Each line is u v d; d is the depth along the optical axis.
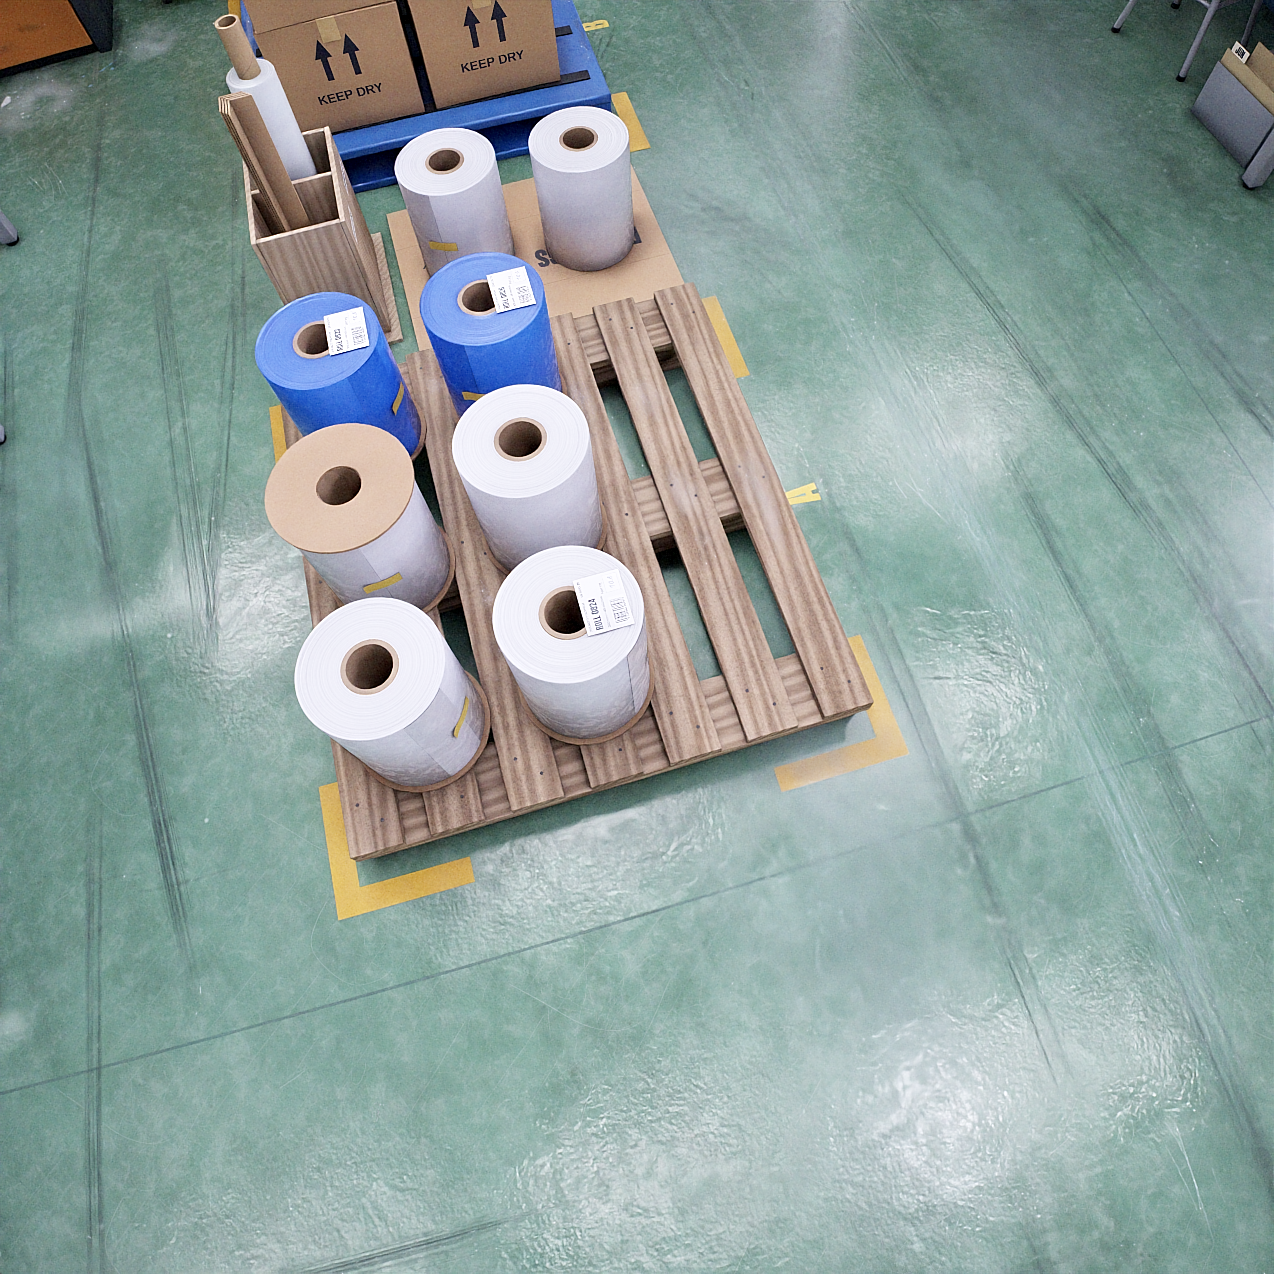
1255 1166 1.395
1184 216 2.250
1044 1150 1.422
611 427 1.855
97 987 1.573
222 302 2.231
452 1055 1.514
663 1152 1.444
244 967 1.582
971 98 2.455
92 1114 1.487
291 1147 1.461
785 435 2.003
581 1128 1.463
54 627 1.873
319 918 1.614
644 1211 1.410
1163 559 1.849
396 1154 1.454
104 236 2.353
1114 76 2.486
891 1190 1.409
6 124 2.584
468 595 1.708
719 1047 1.506
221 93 2.583
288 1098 1.493
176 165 2.458
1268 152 2.178
